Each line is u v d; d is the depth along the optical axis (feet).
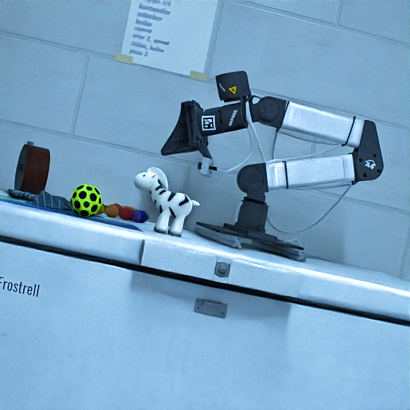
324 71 8.718
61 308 6.374
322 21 8.694
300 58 8.683
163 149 7.865
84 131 8.454
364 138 7.592
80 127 8.448
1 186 8.379
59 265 6.359
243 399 6.571
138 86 8.499
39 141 8.405
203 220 8.634
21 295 6.334
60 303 6.372
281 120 7.617
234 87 7.645
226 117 7.662
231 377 6.552
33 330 6.356
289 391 6.612
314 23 8.685
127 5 8.451
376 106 8.800
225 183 8.645
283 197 8.722
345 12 8.719
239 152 8.648
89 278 6.390
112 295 6.416
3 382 6.345
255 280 6.407
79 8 8.395
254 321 6.554
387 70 8.798
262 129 8.667
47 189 8.435
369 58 8.770
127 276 6.423
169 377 6.494
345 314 6.640
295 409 6.624
